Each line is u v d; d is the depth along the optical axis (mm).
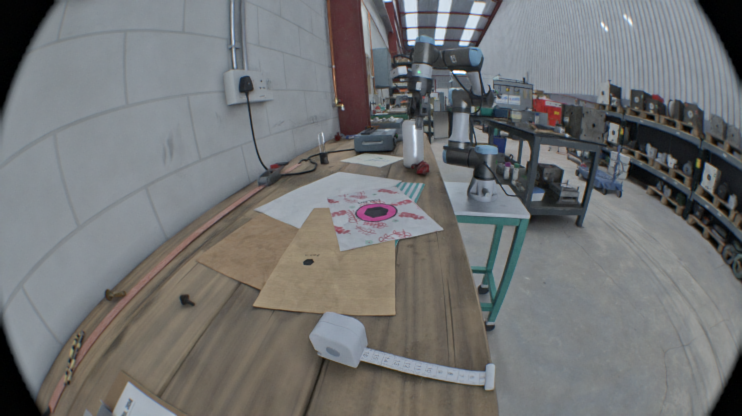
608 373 601
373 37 3159
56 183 133
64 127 128
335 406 153
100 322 178
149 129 359
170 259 348
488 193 795
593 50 3542
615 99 2954
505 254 1616
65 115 122
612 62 2997
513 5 7029
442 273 298
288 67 956
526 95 6086
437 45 15313
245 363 186
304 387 169
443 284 279
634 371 516
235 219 497
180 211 485
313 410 149
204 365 174
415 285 283
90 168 216
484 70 13937
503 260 1558
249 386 163
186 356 182
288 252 356
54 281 118
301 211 497
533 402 652
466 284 274
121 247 304
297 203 542
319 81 1335
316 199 552
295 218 467
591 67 3901
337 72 1573
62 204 152
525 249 1637
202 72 482
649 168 2322
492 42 11185
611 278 1149
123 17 157
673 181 1709
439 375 171
